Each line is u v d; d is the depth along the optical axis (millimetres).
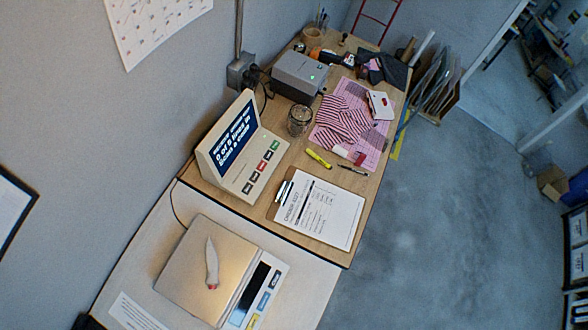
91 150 462
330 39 1440
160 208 835
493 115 2982
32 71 252
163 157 779
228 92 1011
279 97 1155
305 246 878
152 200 824
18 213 299
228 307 678
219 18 677
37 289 384
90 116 421
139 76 509
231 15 724
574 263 1973
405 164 2266
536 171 2711
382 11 2367
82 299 579
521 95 3542
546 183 2442
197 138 952
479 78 3341
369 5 2375
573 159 2317
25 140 286
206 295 665
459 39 2197
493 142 2718
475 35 2073
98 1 305
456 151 2488
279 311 762
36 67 257
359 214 965
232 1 683
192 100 787
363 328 1572
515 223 2233
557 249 2205
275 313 757
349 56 1368
